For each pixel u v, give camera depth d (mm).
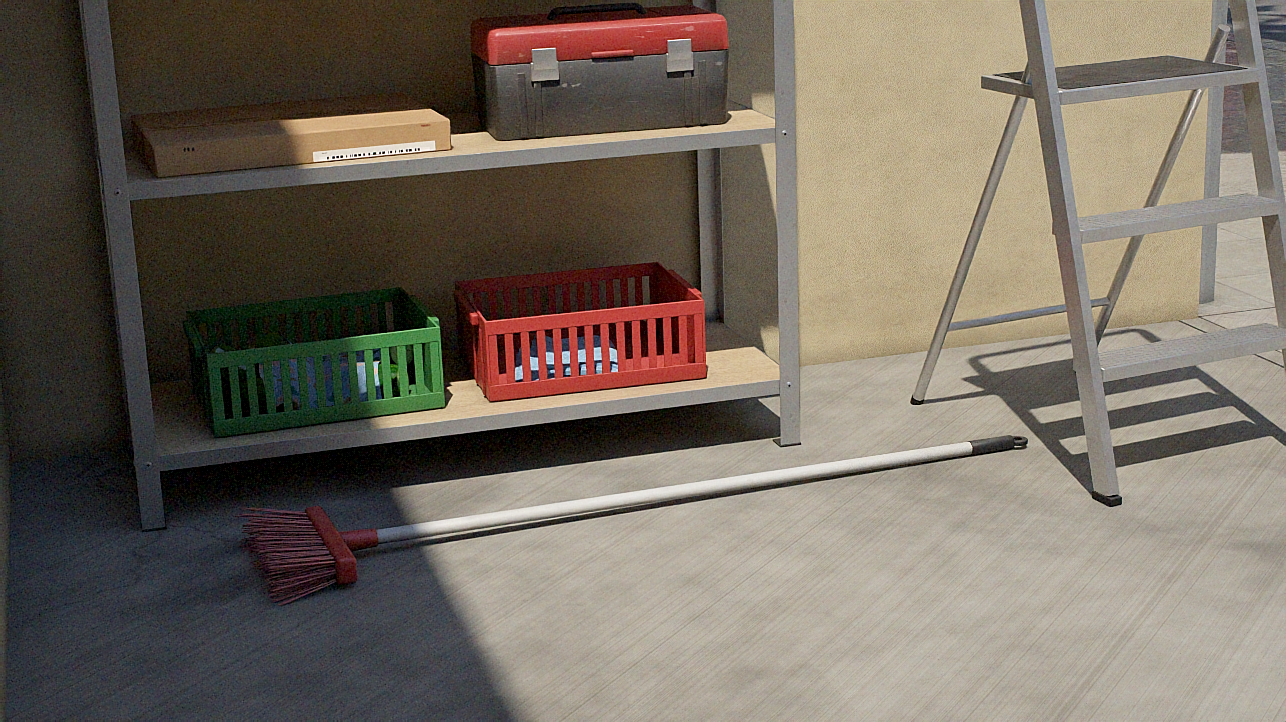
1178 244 4009
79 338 3423
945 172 3817
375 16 3426
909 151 3784
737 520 3047
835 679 2496
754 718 2400
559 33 3162
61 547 3041
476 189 3558
